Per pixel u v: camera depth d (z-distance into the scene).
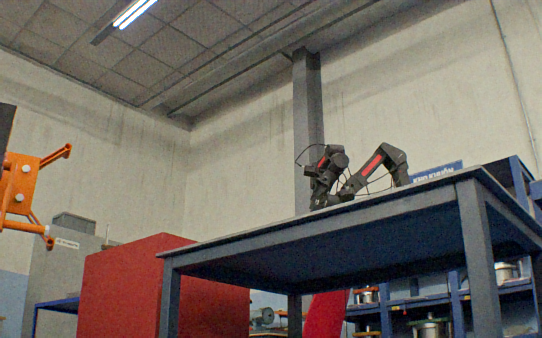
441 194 1.084
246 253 1.474
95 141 5.885
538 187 1.094
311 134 5.342
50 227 4.692
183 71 5.825
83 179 5.610
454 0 4.707
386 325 3.479
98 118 6.009
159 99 6.400
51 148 5.380
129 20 4.681
